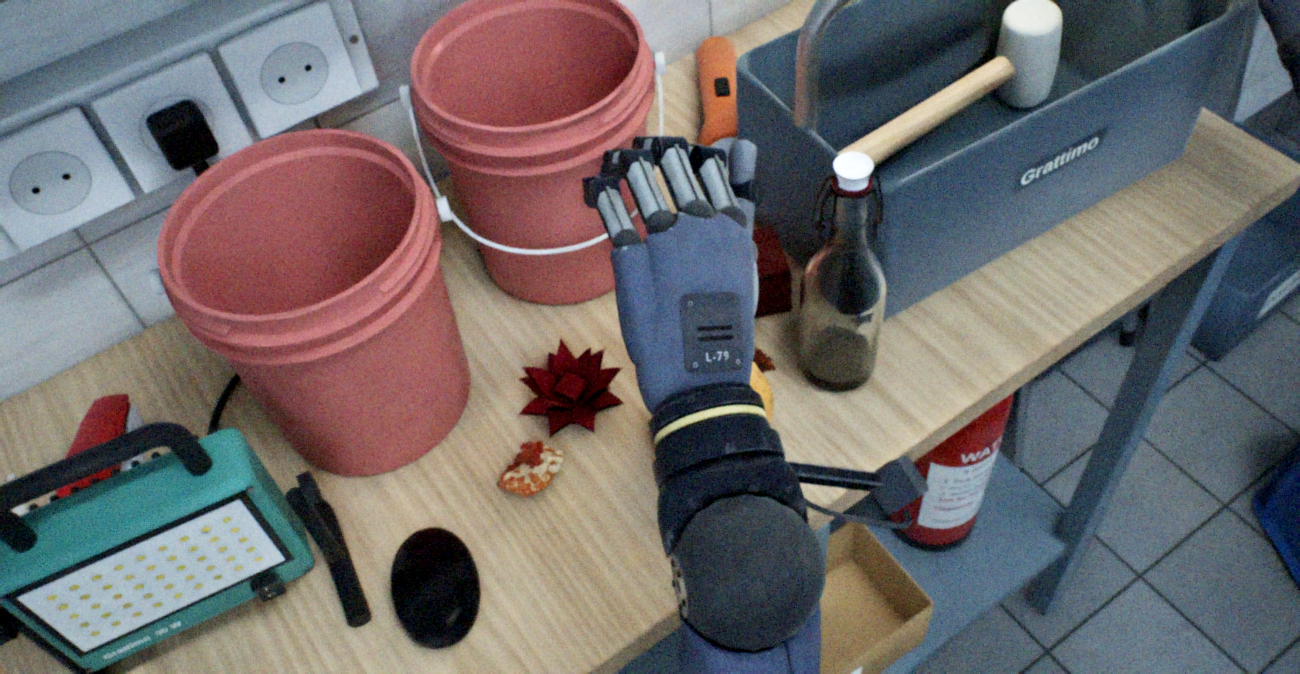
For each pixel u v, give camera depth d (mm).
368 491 797
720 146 938
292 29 767
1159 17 904
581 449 805
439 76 824
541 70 889
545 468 786
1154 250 881
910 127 930
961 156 754
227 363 884
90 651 659
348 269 841
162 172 778
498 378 853
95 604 631
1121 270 871
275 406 738
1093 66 994
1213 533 1685
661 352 537
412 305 706
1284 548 1645
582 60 875
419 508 785
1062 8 995
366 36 867
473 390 847
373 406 738
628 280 538
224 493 620
